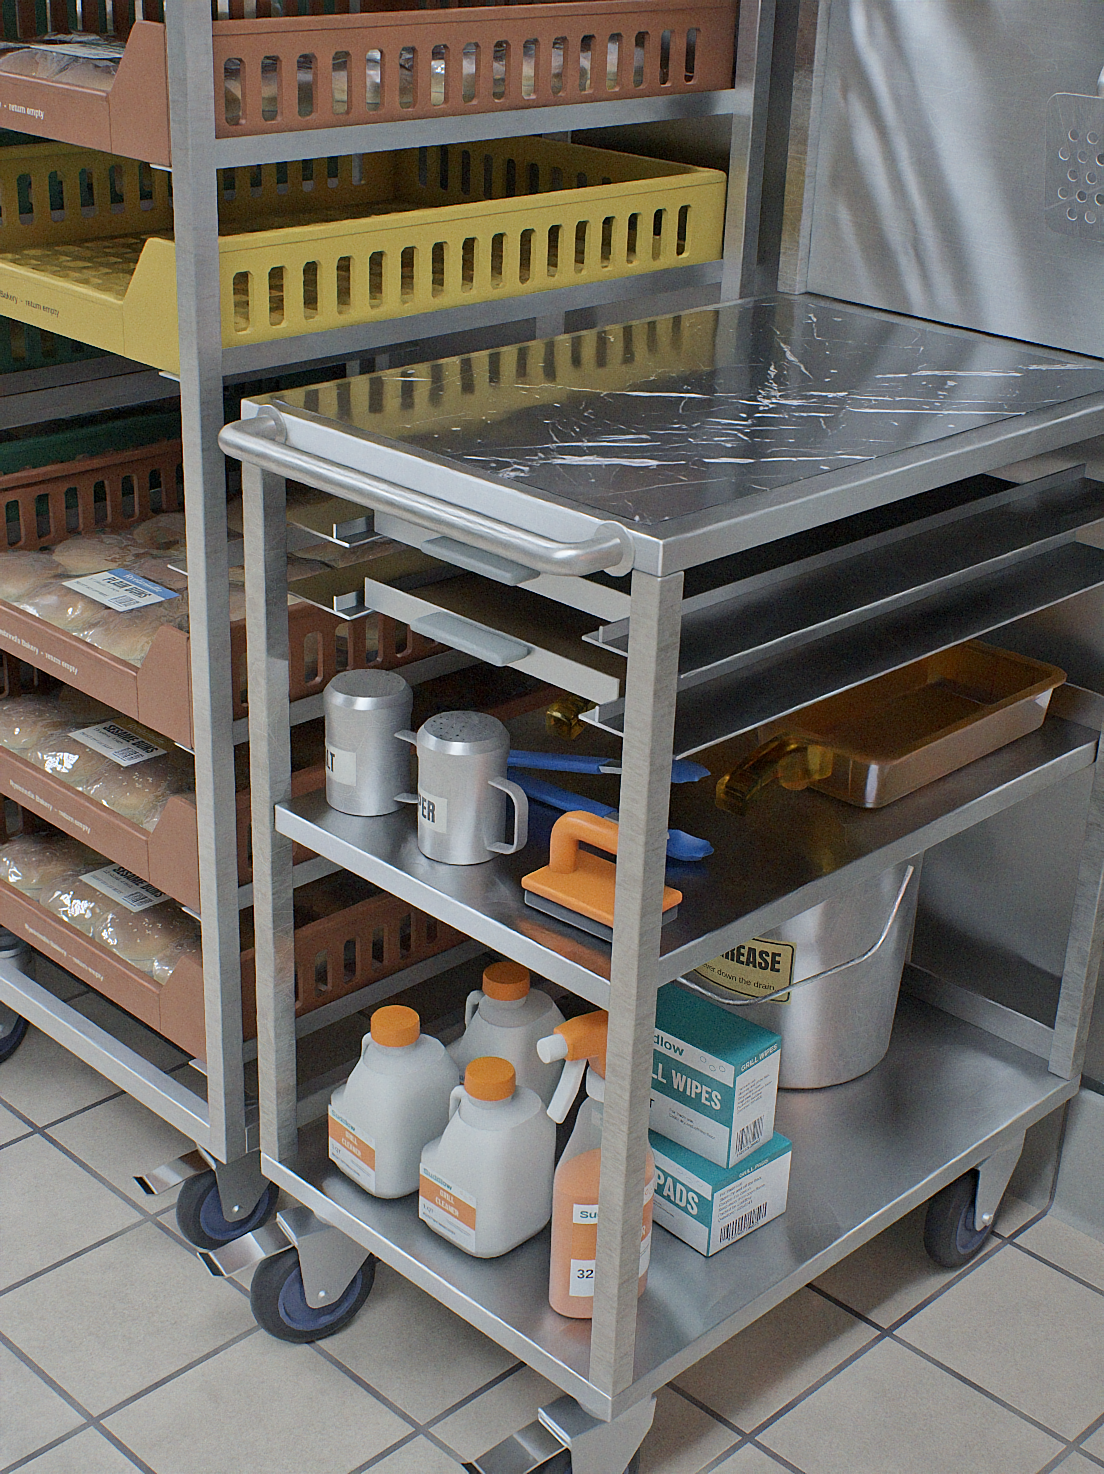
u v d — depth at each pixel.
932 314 1.931
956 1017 2.144
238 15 2.183
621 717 1.469
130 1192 2.153
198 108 1.567
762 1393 1.913
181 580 2.060
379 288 1.994
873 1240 2.124
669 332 1.853
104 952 2.044
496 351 1.771
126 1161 2.201
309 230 1.715
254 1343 1.950
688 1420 1.877
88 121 1.669
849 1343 1.979
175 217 1.609
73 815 1.996
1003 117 1.823
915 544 1.653
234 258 1.671
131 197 2.159
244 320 1.829
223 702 1.770
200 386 1.649
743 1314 1.720
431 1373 1.921
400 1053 1.807
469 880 1.619
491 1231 1.742
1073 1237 2.140
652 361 1.753
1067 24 1.757
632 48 1.917
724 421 1.589
